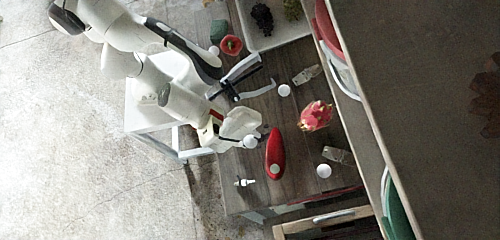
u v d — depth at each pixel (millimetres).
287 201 1142
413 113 322
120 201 2227
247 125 1028
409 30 352
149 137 1795
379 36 359
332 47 526
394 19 361
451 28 341
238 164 1232
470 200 286
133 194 2219
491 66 310
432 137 310
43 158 2526
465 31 337
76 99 2646
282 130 1232
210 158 2159
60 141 2541
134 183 2246
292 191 1145
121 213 2195
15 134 2682
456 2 349
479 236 277
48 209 2357
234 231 1955
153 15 2742
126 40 977
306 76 1280
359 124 656
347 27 373
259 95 1309
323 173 1100
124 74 1342
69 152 2482
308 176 1148
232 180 1217
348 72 546
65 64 2812
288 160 1186
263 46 1380
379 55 352
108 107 2534
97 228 2204
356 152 639
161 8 2745
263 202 1159
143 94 1615
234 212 1174
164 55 1753
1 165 2607
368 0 378
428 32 346
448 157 301
